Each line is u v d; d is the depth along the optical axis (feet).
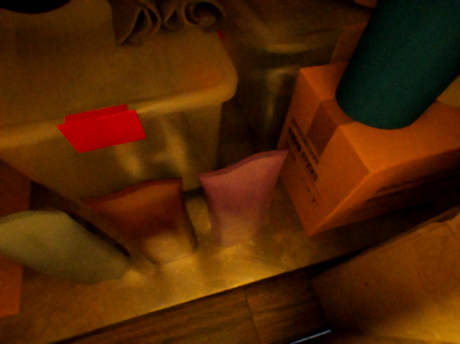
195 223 1.668
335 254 1.556
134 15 1.035
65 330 1.379
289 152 1.540
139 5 1.020
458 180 1.400
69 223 0.939
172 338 1.837
